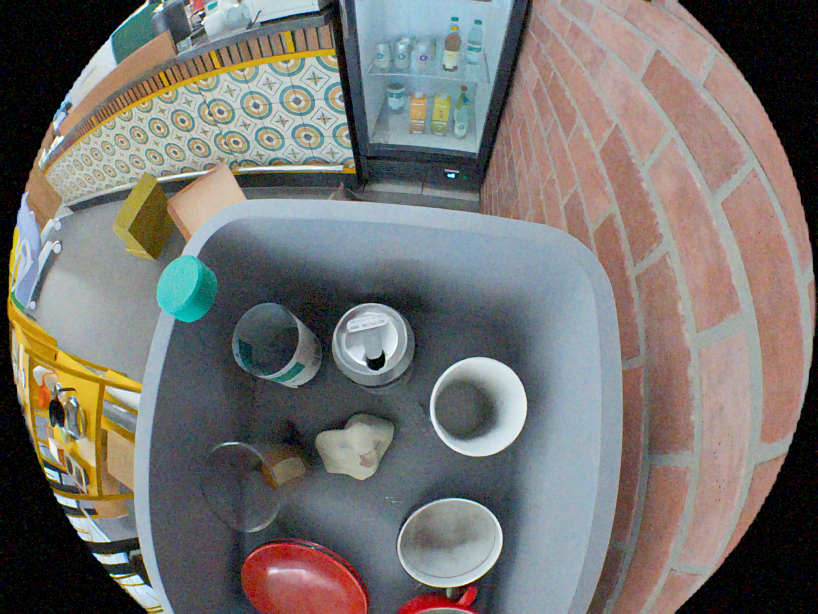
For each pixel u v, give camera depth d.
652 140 0.248
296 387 0.286
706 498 0.126
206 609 0.135
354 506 0.268
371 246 0.242
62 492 0.230
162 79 0.721
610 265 0.358
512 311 0.313
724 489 0.108
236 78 0.834
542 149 0.627
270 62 0.783
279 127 1.102
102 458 0.741
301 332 0.234
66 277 1.287
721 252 0.165
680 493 0.162
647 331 0.270
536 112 0.661
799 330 0.062
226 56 0.720
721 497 0.107
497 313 0.329
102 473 0.795
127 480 0.743
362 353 0.216
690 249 0.208
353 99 1.004
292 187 1.487
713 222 0.173
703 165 0.173
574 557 0.140
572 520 0.160
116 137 0.954
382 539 0.255
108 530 0.694
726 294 0.159
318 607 0.201
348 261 0.267
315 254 0.261
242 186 1.483
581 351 0.205
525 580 0.181
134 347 1.139
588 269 0.206
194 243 0.210
